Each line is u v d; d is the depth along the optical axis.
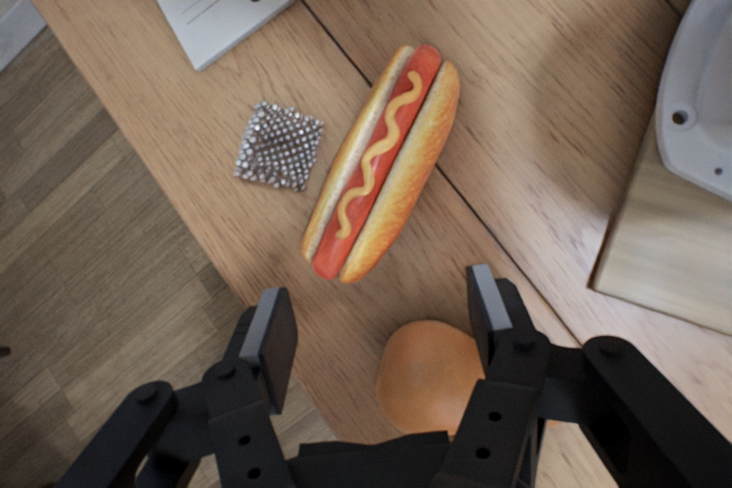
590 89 0.316
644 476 0.099
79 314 1.280
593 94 0.316
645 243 0.296
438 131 0.303
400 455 0.099
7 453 1.325
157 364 1.230
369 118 0.301
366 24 0.348
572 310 0.317
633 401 0.102
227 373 0.125
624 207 0.300
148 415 0.117
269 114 0.337
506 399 0.101
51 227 1.302
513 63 0.327
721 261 0.288
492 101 0.329
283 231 0.360
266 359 0.136
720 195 0.287
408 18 0.342
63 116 1.297
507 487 0.083
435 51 0.291
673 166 0.287
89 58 0.397
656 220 0.295
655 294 0.295
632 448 0.102
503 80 0.328
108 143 1.266
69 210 1.290
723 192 0.282
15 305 1.324
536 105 0.323
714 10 0.281
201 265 1.206
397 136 0.294
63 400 1.289
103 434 0.113
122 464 0.105
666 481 0.092
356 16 0.350
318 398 0.353
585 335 0.316
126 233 1.252
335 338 0.351
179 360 1.217
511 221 0.326
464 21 0.334
